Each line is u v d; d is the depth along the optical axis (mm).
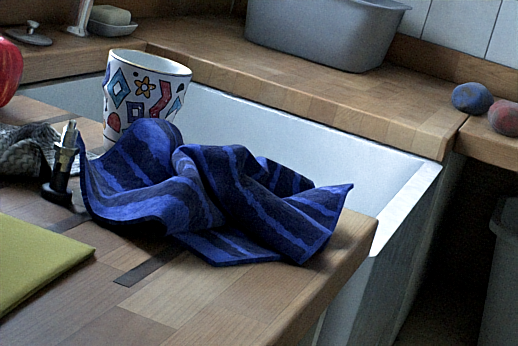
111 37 1573
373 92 1792
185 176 755
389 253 1148
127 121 911
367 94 1750
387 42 2130
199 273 709
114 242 717
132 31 1623
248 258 757
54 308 581
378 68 2149
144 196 749
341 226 926
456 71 2280
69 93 1384
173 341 588
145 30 1744
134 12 1838
